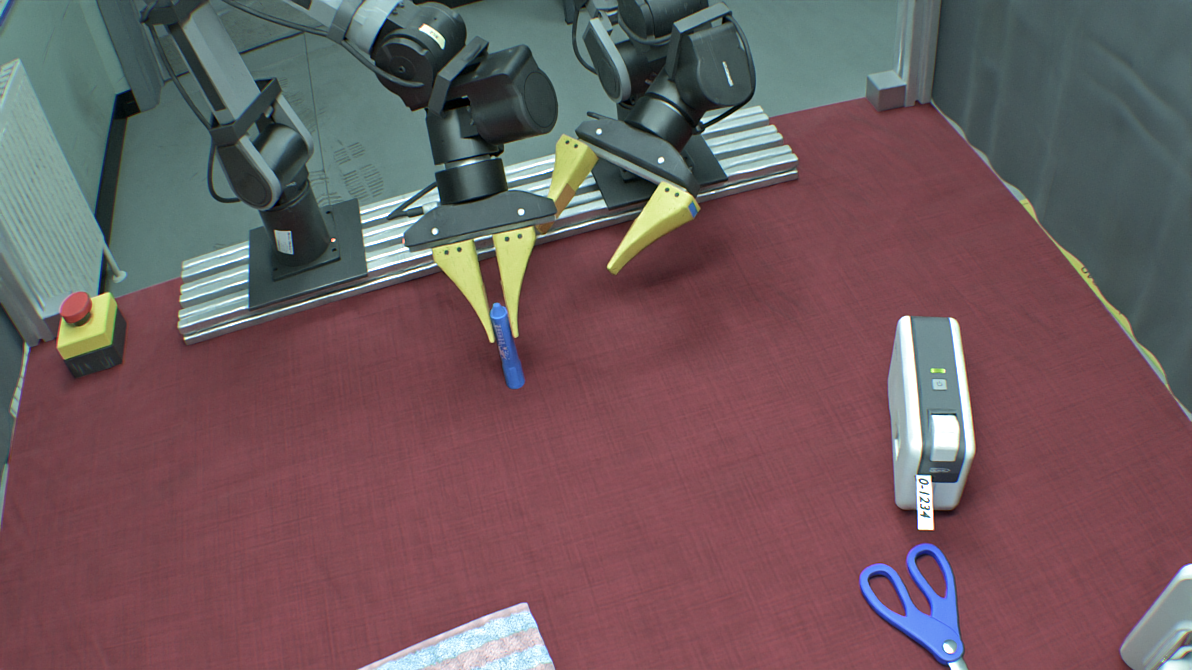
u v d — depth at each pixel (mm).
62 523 867
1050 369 887
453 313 1013
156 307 1071
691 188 888
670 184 894
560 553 810
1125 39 787
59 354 1036
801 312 968
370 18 765
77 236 2106
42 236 1880
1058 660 690
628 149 904
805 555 785
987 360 903
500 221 847
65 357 978
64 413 970
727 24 845
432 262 1051
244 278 1040
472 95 794
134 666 756
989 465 823
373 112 2855
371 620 779
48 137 2024
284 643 768
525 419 910
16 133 1819
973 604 735
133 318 1063
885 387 894
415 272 1047
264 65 3166
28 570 830
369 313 1025
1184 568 553
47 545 850
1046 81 944
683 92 881
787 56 2850
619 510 833
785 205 1079
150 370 1001
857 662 715
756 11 3055
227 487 884
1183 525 752
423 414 925
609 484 852
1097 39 822
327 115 2878
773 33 2950
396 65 777
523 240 859
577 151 935
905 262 1003
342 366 977
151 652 765
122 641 774
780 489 831
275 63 3163
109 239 2587
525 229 857
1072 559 749
